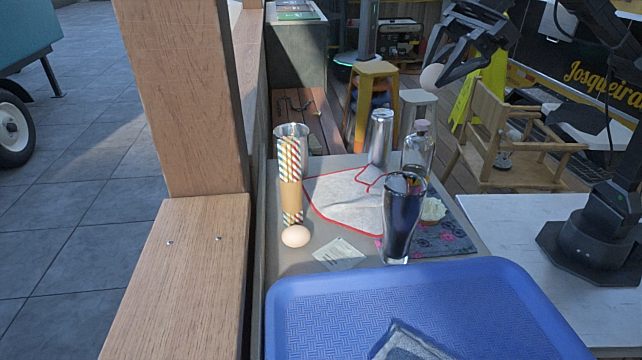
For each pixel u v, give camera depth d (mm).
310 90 2720
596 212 780
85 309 1622
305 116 2309
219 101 570
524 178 1485
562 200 999
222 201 646
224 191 666
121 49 5622
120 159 2752
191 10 494
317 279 572
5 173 2589
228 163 634
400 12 4821
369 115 2332
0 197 2345
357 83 2310
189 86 551
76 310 1618
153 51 517
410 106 2530
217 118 585
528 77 3659
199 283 490
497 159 1548
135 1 480
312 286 570
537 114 1620
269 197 822
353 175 894
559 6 3169
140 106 3649
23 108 2708
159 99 557
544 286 750
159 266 516
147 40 508
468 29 547
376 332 515
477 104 1535
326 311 545
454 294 570
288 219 711
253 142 847
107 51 5521
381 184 838
